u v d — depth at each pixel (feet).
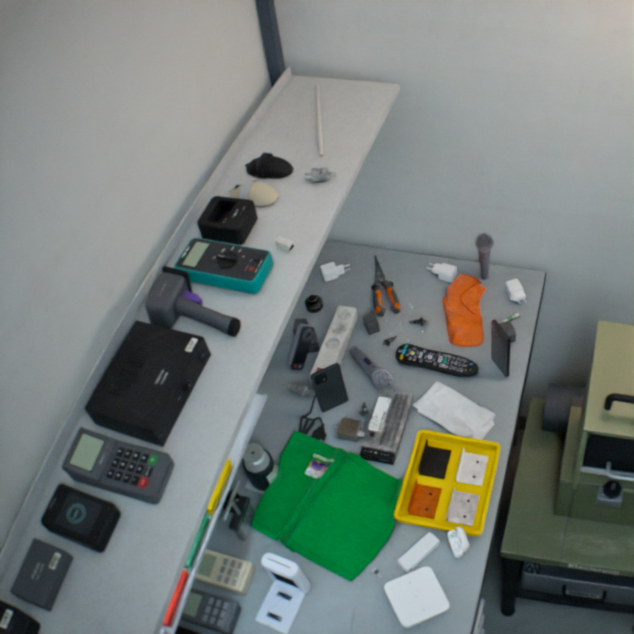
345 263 7.205
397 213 7.058
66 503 3.245
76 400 3.666
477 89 5.888
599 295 7.350
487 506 5.421
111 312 4.144
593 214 6.610
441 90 5.957
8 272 3.171
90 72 3.575
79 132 3.585
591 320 7.641
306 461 5.720
